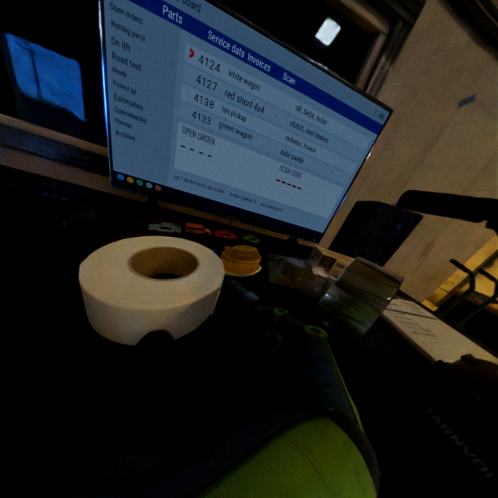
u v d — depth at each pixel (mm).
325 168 447
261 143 399
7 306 136
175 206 836
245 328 195
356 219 543
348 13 599
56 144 643
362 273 165
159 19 286
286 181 451
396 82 694
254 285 288
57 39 1610
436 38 639
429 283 1411
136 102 336
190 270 230
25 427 86
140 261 195
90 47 1952
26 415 90
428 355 238
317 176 455
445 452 136
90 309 129
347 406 56
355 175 467
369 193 931
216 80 334
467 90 739
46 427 89
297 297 296
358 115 395
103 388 110
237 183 438
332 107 381
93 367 119
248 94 351
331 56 1175
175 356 143
